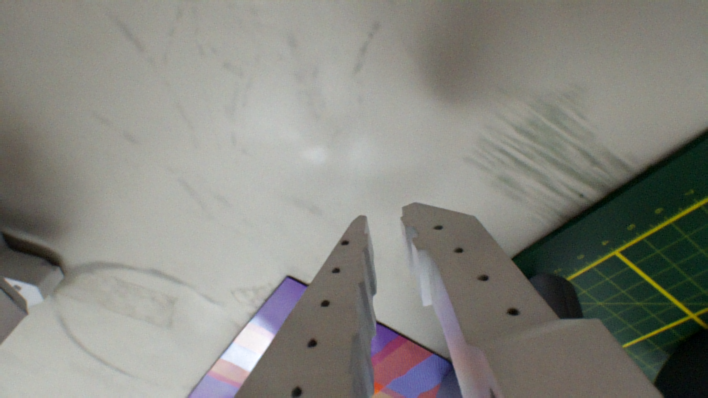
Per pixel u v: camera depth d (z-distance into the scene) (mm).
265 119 151
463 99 138
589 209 155
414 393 239
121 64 145
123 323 235
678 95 129
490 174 153
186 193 175
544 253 166
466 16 124
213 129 156
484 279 87
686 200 146
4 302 171
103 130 162
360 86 140
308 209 173
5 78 154
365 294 95
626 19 119
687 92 128
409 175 157
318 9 127
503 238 169
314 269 192
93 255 205
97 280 216
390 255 182
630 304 177
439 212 109
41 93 156
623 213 152
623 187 148
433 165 154
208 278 205
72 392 290
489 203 160
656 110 133
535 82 132
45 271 205
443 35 127
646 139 138
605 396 53
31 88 155
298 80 141
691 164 138
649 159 142
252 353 235
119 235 195
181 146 162
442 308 96
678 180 142
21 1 137
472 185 157
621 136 139
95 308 230
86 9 136
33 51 146
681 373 178
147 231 191
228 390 261
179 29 136
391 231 174
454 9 123
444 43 129
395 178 159
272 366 78
